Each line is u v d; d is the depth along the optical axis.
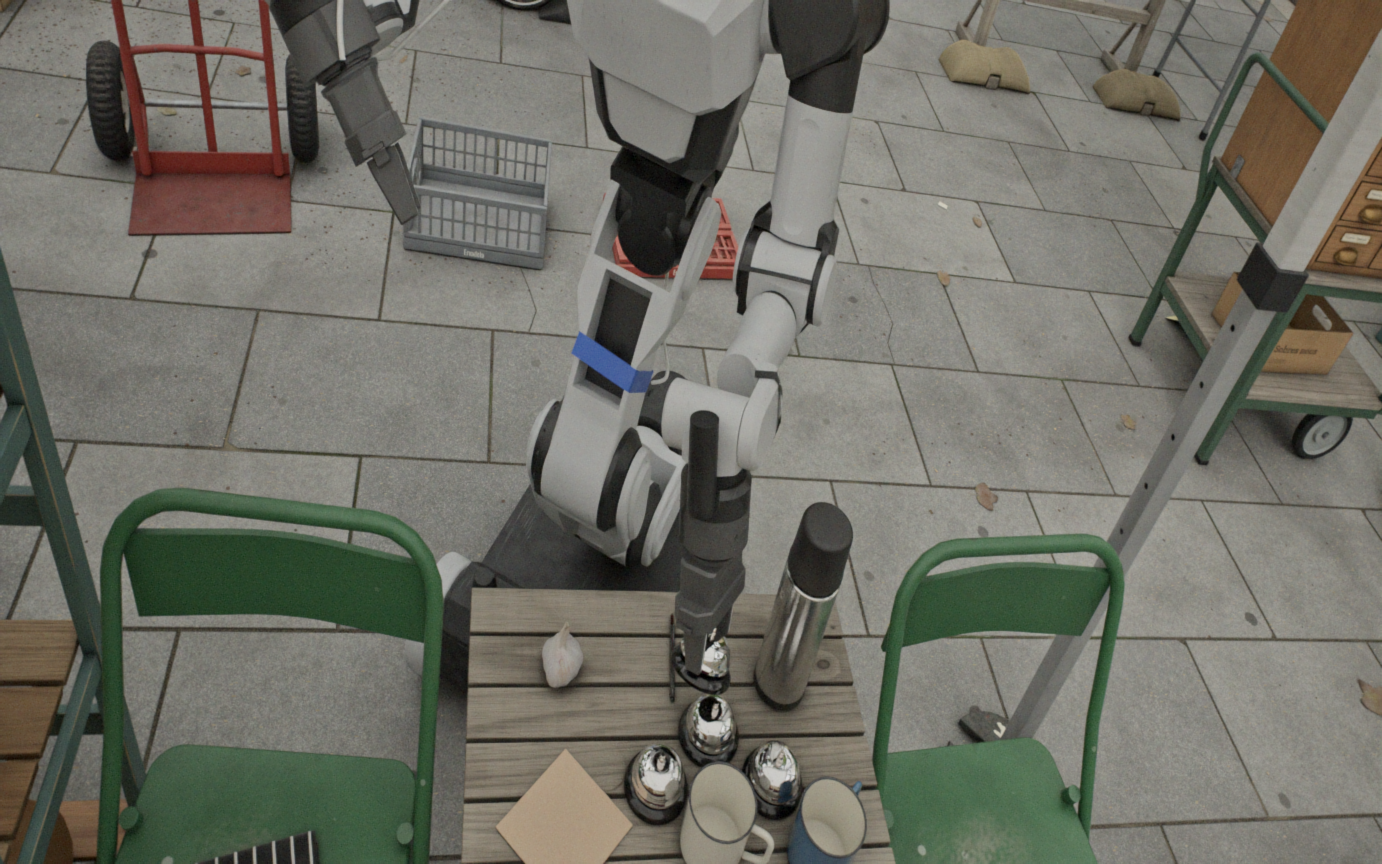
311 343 2.449
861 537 2.463
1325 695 2.486
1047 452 2.833
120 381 2.244
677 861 1.193
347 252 2.687
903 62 4.244
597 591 1.411
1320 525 2.909
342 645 1.964
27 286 2.357
